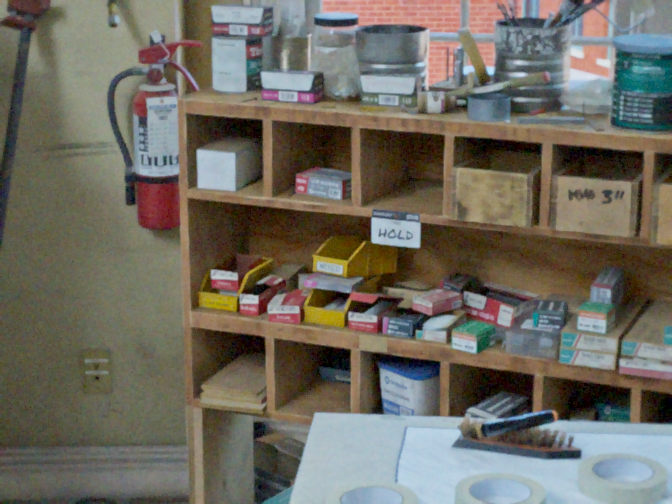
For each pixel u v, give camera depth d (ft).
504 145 11.371
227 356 12.244
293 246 12.241
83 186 12.813
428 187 11.398
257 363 12.182
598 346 10.404
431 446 7.356
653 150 9.962
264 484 13.048
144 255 12.988
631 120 10.024
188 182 11.343
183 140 11.242
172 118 12.307
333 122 10.760
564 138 10.165
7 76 12.548
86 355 13.191
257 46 11.283
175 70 12.575
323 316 11.258
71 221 12.890
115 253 12.976
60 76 12.560
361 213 10.856
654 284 11.207
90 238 12.934
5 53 12.497
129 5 12.422
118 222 12.904
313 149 11.681
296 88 10.936
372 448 7.344
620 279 10.937
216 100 11.098
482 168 10.885
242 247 12.281
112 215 12.887
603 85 10.474
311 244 12.176
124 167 12.779
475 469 7.070
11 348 13.175
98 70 12.556
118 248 12.965
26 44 12.107
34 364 13.220
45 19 12.433
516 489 6.795
